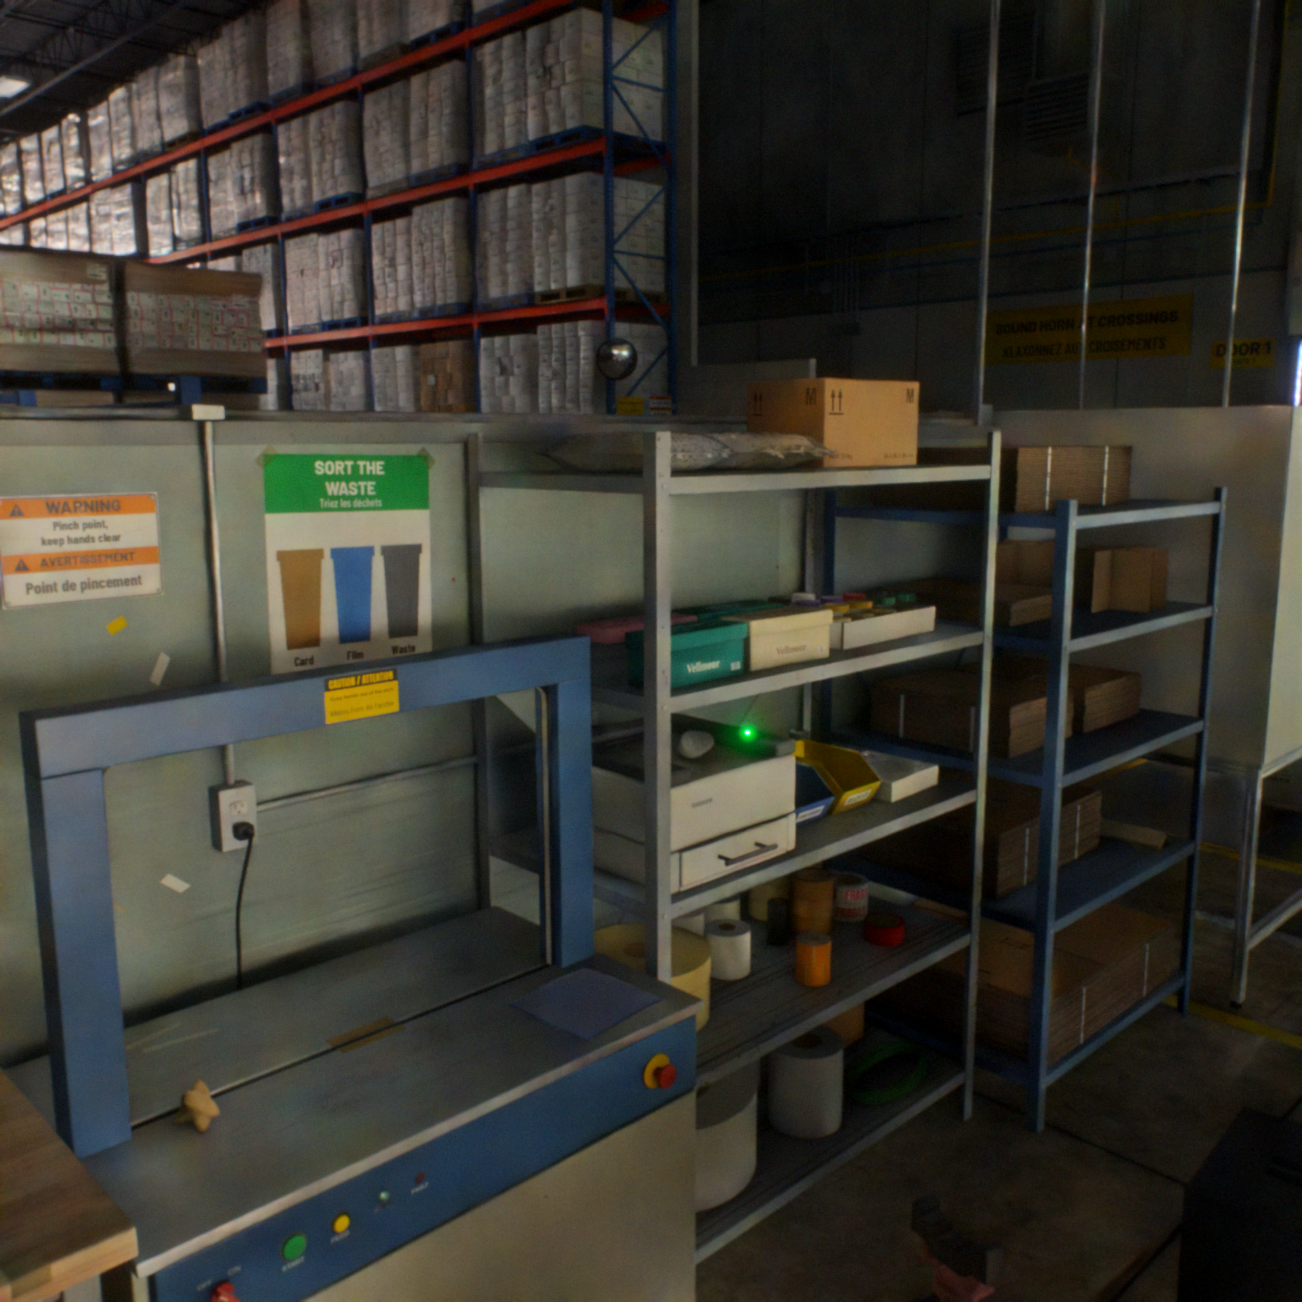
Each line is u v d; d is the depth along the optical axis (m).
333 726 2.393
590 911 2.313
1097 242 14.933
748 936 2.822
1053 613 2.896
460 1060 1.946
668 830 2.240
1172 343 14.481
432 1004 2.138
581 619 2.813
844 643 2.696
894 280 17.110
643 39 13.408
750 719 3.280
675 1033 2.109
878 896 3.818
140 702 1.677
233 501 2.196
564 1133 1.948
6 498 1.932
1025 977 3.283
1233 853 5.167
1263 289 13.696
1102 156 14.828
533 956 2.334
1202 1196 1.893
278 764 2.320
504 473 2.436
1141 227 14.590
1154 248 14.465
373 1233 1.709
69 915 1.634
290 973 2.392
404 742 2.513
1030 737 3.207
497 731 2.680
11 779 1.990
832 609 2.734
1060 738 2.939
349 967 2.289
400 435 2.415
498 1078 1.891
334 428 2.313
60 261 9.920
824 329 18.136
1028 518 2.922
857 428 2.803
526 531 2.670
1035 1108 3.096
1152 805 5.827
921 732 3.317
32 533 1.964
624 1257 2.085
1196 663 3.717
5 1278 1.275
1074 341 15.352
